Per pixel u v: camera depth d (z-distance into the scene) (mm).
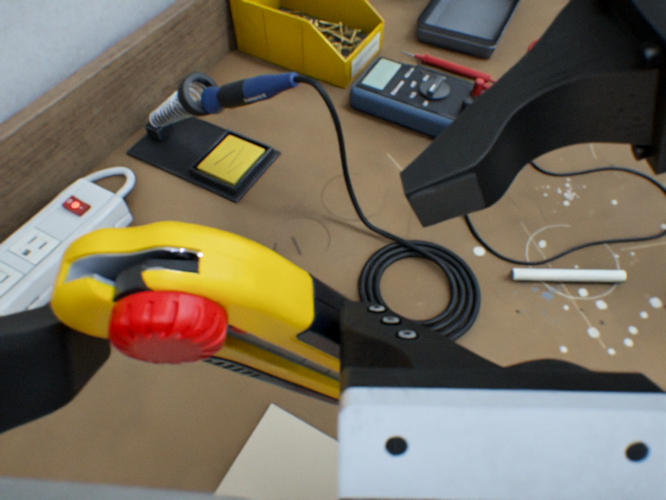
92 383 403
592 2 134
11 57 455
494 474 62
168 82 590
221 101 458
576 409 60
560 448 61
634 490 62
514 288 455
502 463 61
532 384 65
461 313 440
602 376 68
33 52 470
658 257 475
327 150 561
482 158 129
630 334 429
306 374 159
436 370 69
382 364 107
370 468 62
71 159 512
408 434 61
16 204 478
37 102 468
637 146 140
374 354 108
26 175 475
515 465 61
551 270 454
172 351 108
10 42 449
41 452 373
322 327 130
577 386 65
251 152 540
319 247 482
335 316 136
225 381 404
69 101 484
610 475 62
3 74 454
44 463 368
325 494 353
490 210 509
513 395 62
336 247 482
